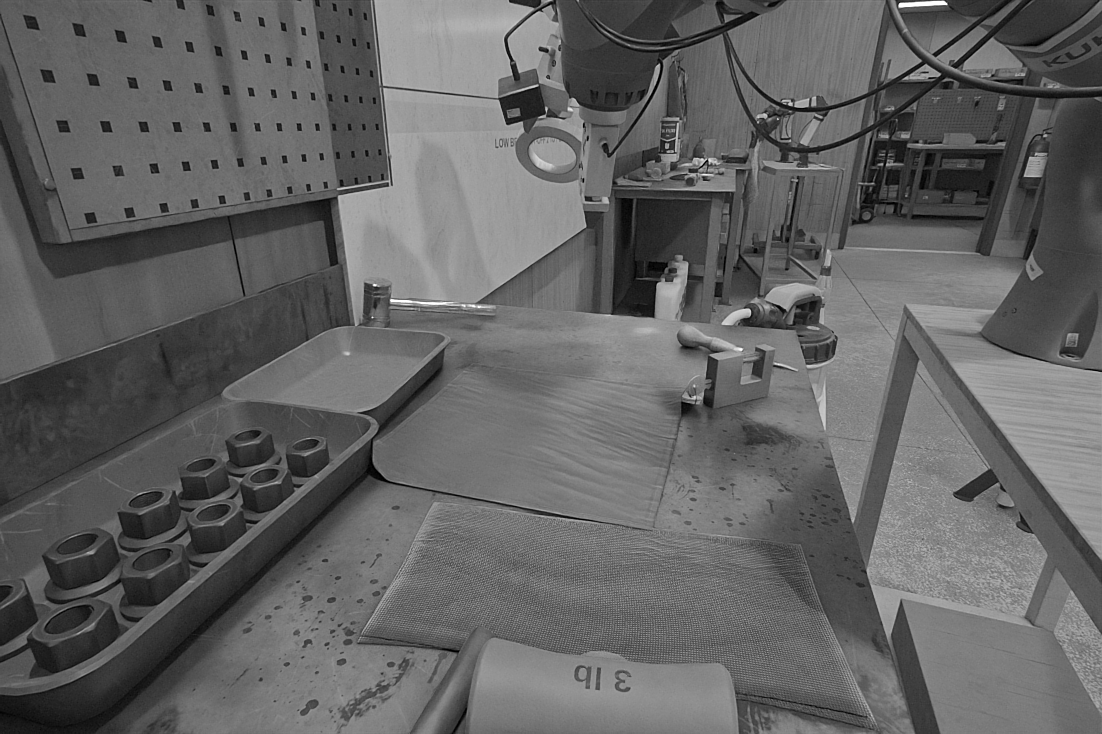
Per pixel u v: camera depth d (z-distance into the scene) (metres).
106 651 0.317
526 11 1.552
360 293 0.962
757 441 0.617
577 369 0.795
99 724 0.329
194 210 0.650
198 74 0.639
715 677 0.290
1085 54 0.738
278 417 0.591
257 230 0.792
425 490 0.532
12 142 0.498
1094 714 1.017
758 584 0.420
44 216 0.518
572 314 1.024
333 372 0.773
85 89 0.533
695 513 0.502
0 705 0.327
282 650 0.372
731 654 0.366
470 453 0.588
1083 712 1.019
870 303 4.189
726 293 4.128
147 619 0.337
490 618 0.391
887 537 1.824
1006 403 0.777
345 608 0.403
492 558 0.445
